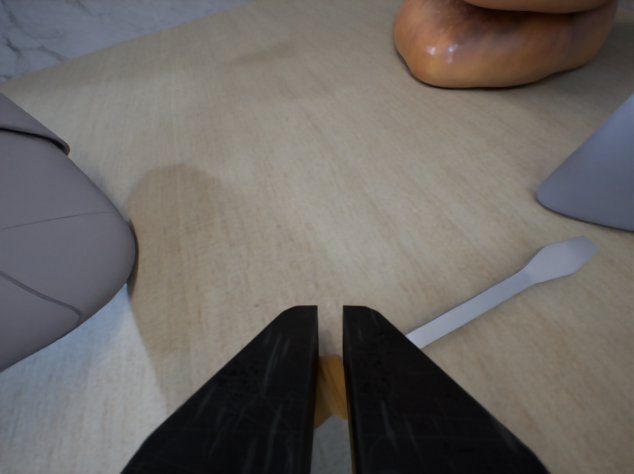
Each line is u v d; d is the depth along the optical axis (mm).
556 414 92
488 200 149
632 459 82
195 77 309
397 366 63
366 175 174
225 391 56
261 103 250
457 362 106
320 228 154
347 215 157
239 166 199
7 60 408
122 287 150
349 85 246
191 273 149
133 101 296
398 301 123
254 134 221
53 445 108
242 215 169
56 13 390
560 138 170
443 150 178
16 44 398
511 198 148
